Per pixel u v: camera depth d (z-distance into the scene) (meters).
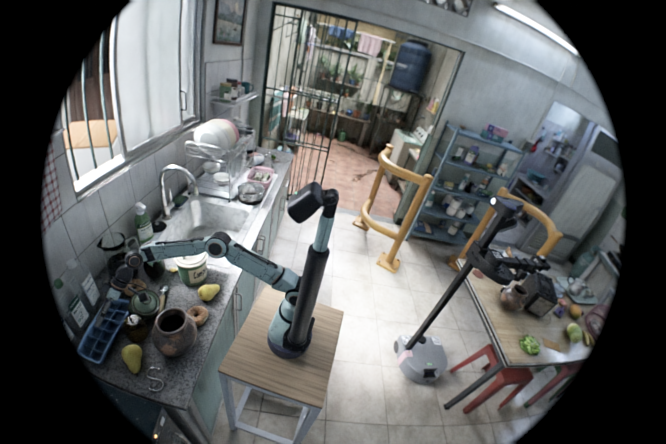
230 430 1.260
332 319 1.087
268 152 2.432
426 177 2.175
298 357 0.918
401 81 4.928
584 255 3.160
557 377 1.478
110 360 0.722
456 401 1.507
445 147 2.869
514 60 2.310
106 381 0.661
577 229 3.232
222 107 1.811
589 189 2.933
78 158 1.933
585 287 1.789
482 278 1.688
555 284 1.693
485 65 2.376
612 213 3.048
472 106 2.606
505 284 1.138
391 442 1.372
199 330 0.911
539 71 2.337
